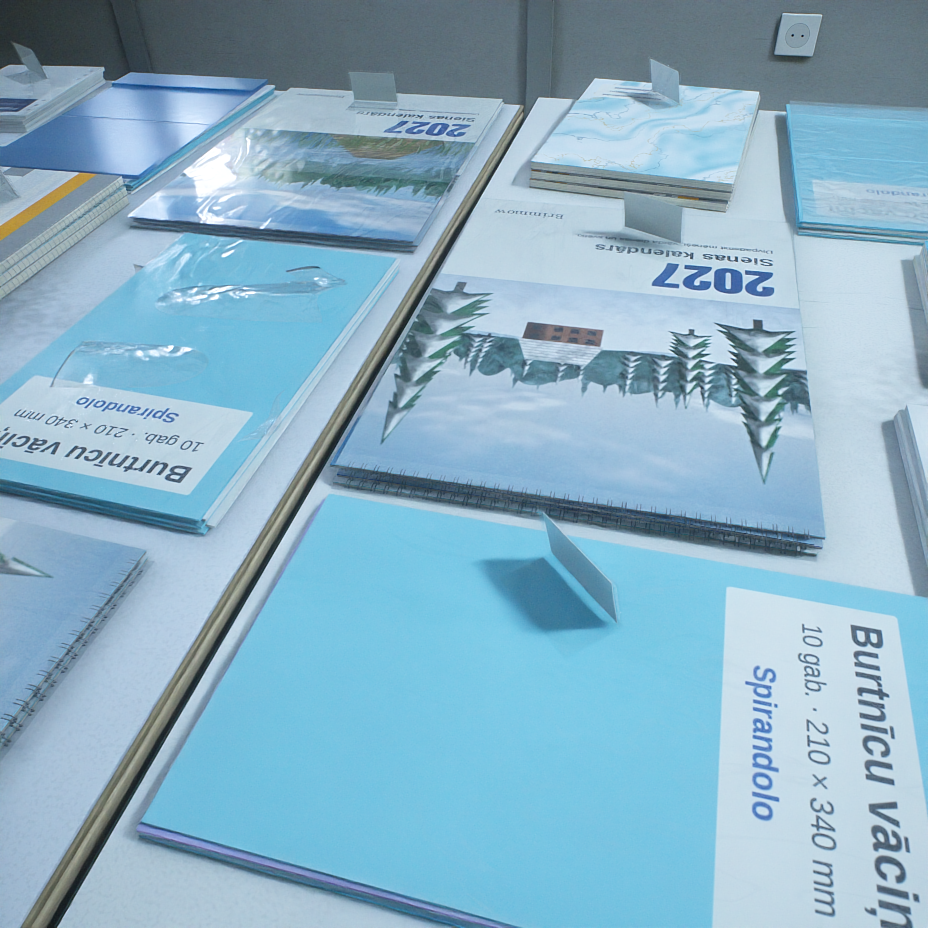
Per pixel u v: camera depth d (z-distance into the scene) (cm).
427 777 36.6
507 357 60.8
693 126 92.5
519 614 43.3
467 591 44.6
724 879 33.0
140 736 39.8
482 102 105.7
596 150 87.6
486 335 63.2
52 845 35.6
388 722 38.7
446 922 32.8
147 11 214.9
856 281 71.3
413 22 200.4
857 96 187.1
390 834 34.7
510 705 39.2
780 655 41.0
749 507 48.4
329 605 44.1
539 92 202.4
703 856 33.7
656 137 90.2
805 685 39.7
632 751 37.3
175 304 67.8
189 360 61.5
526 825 34.8
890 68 181.9
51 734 39.7
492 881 33.1
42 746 39.2
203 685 41.7
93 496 50.4
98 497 50.3
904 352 62.9
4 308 70.7
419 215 80.4
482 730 38.3
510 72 202.3
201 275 71.5
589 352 61.1
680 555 46.2
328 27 206.1
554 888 32.9
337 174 88.7
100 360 60.7
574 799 35.7
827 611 43.0
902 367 61.4
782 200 84.1
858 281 71.2
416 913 33.1
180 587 46.5
